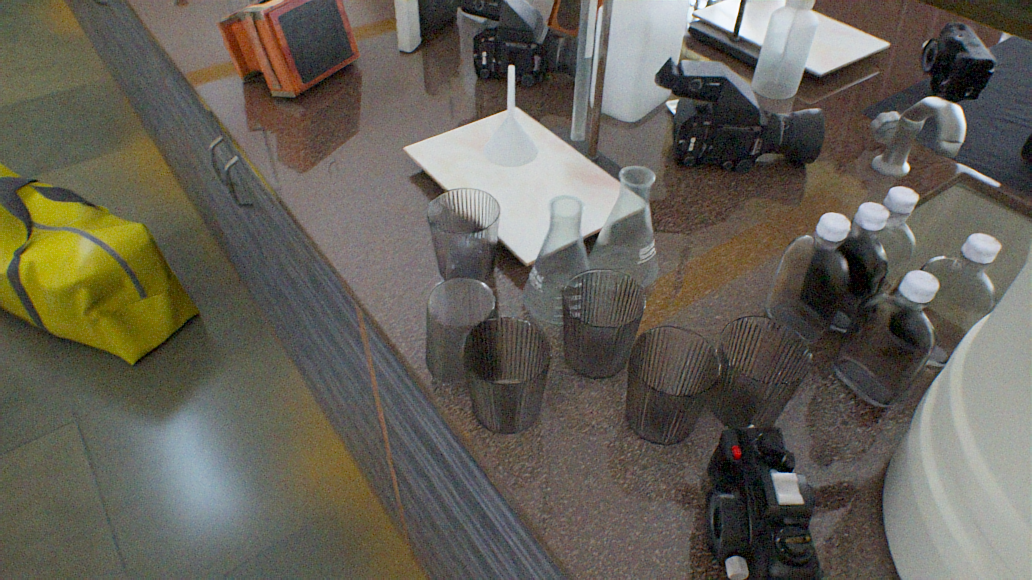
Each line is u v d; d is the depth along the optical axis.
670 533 0.627
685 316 0.819
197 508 1.603
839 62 1.217
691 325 0.808
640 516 0.639
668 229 0.932
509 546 0.838
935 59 1.141
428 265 0.876
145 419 1.775
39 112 2.818
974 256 0.682
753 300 0.839
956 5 3.441
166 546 1.538
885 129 1.040
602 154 1.018
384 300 0.831
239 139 1.074
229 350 1.941
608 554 0.613
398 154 1.050
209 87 1.187
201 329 1.995
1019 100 1.186
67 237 1.760
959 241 1.088
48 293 1.751
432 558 1.306
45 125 2.750
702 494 0.655
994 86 1.219
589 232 0.881
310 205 0.960
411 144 1.070
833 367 0.766
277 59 1.104
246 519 1.586
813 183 1.010
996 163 1.050
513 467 0.673
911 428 0.604
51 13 3.484
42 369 1.885
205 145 1.552
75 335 1.886
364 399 1.221
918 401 0.735
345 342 1.155
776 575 0.534
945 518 0.521
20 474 1.660
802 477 0.564
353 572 1.502
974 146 1.083
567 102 1.165
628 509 0.643
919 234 1.099
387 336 0.792
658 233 0.926
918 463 0.564
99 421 1.769
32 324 1.934
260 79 1.209
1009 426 0.462
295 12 1.099
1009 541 0.461
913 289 0.639
